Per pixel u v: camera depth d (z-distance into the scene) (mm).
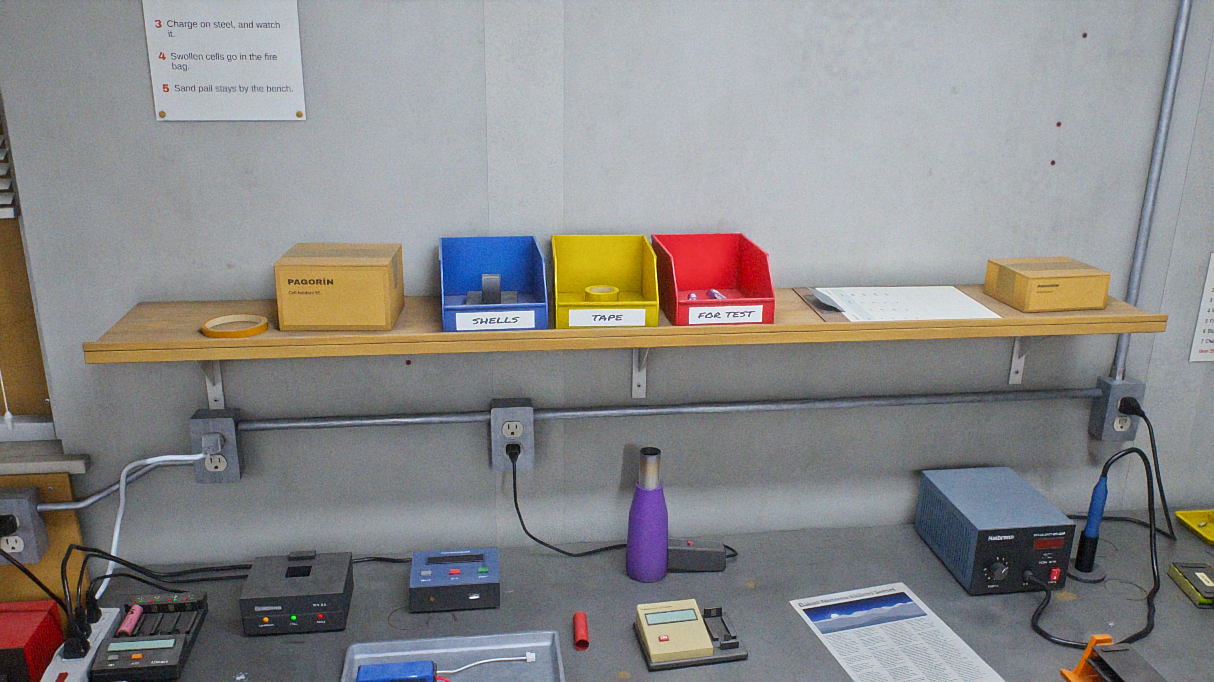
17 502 1546
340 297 1417
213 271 1558
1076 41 1637
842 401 1760
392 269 1445
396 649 1460
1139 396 1817
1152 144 1714
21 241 1597
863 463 1834
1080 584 1674
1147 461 1657
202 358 1356
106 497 1650
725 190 1633
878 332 1487
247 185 1524
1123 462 1916
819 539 1805
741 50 1565
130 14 1425
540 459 1739
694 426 1761
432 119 1532
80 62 1436
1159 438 1910
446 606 1561
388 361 1644
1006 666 1460
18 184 1476
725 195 1636
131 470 1641
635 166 1599
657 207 1626
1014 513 1648
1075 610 1600
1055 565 1636
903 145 1651
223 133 1495
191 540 1696
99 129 1468
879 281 1723
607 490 1777
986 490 1726
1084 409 1865
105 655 1388
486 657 1457
